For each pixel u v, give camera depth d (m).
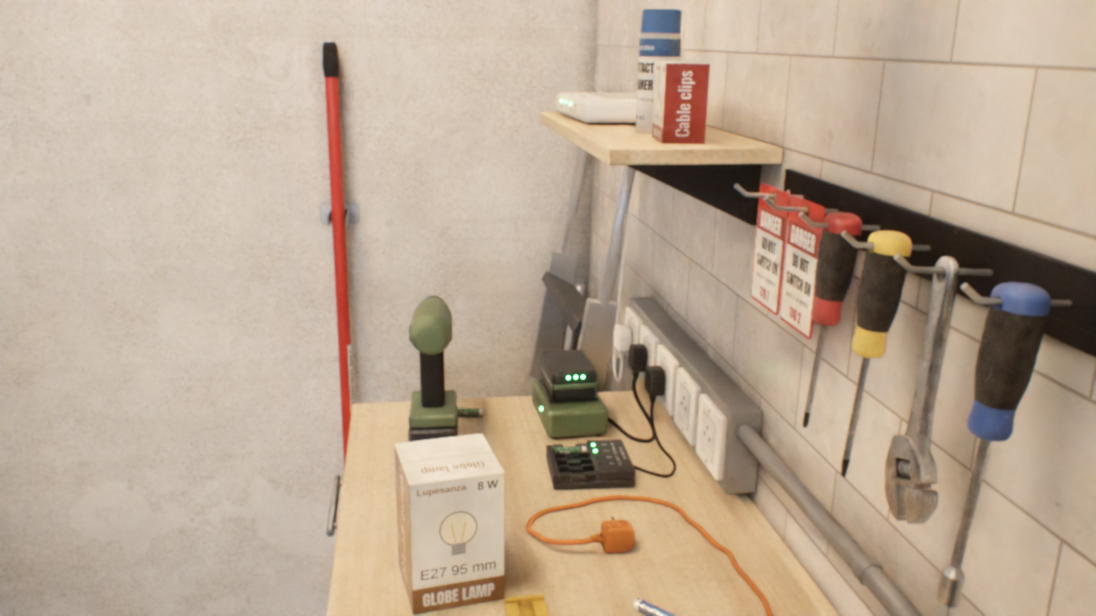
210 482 2.106
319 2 1.849
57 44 1.797
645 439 1.432
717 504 1.220
